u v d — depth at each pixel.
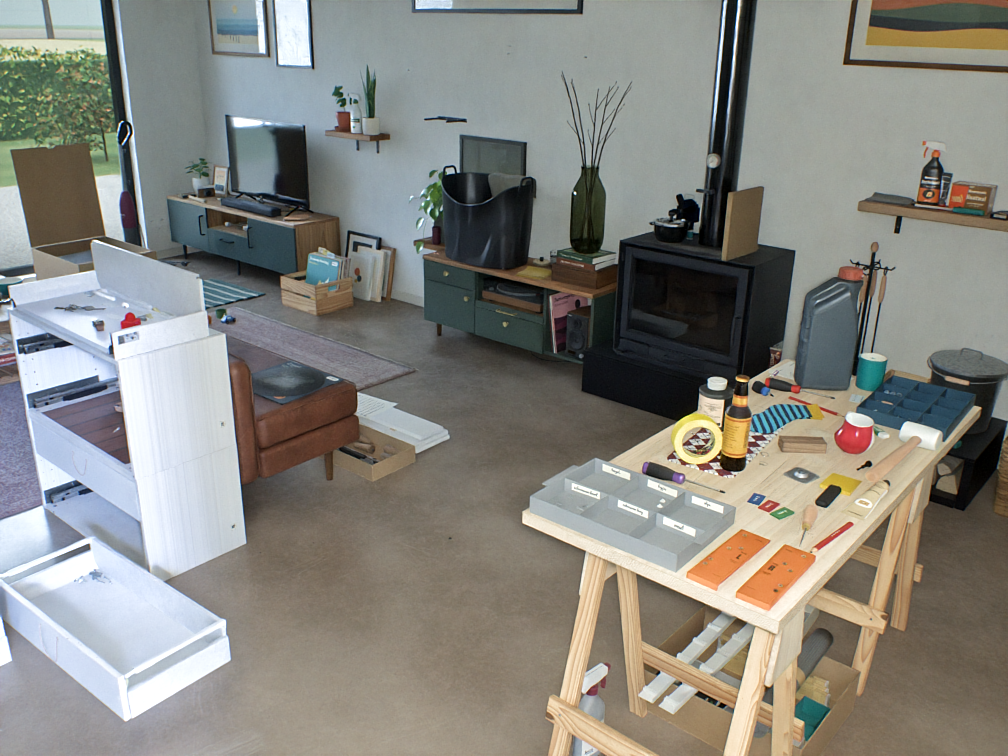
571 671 2.161
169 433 2.924
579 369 5.037
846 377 2.645
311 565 3.165
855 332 2.596
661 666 2.357
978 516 3.578
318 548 3.269
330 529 3.393
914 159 3.863
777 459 2.239
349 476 3.793
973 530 3.475
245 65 6.656
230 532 3.220
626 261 4.407
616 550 1.834
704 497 1.971
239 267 6.736
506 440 4.155
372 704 2.523
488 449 4.062
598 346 4.700
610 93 4.739
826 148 4.093
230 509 3.195
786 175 4.247
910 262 3.988
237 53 6.646
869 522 1.958
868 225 4.063
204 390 2.984
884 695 2.595
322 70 6.129
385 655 2.721
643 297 4.419
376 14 5.669
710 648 2.775
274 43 6.378
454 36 5.312
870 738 2.434
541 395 4.670
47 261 6.199
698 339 4.282
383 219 6.129
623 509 1.963
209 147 7.232
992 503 3.680
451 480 3.779
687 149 4.540
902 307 4.062
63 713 2.460
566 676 2.171
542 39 4.923
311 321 5.749
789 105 4.149
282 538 3.327
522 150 5.175
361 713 2.489
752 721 1.875
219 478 3.125
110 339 2.732
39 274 6.342
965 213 3.632
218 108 7.014
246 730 2.418
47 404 3.351
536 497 1.975
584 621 2.132
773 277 4.147
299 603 2.956
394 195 5.998
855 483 2.118
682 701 2.345
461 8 5.208
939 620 2.934
